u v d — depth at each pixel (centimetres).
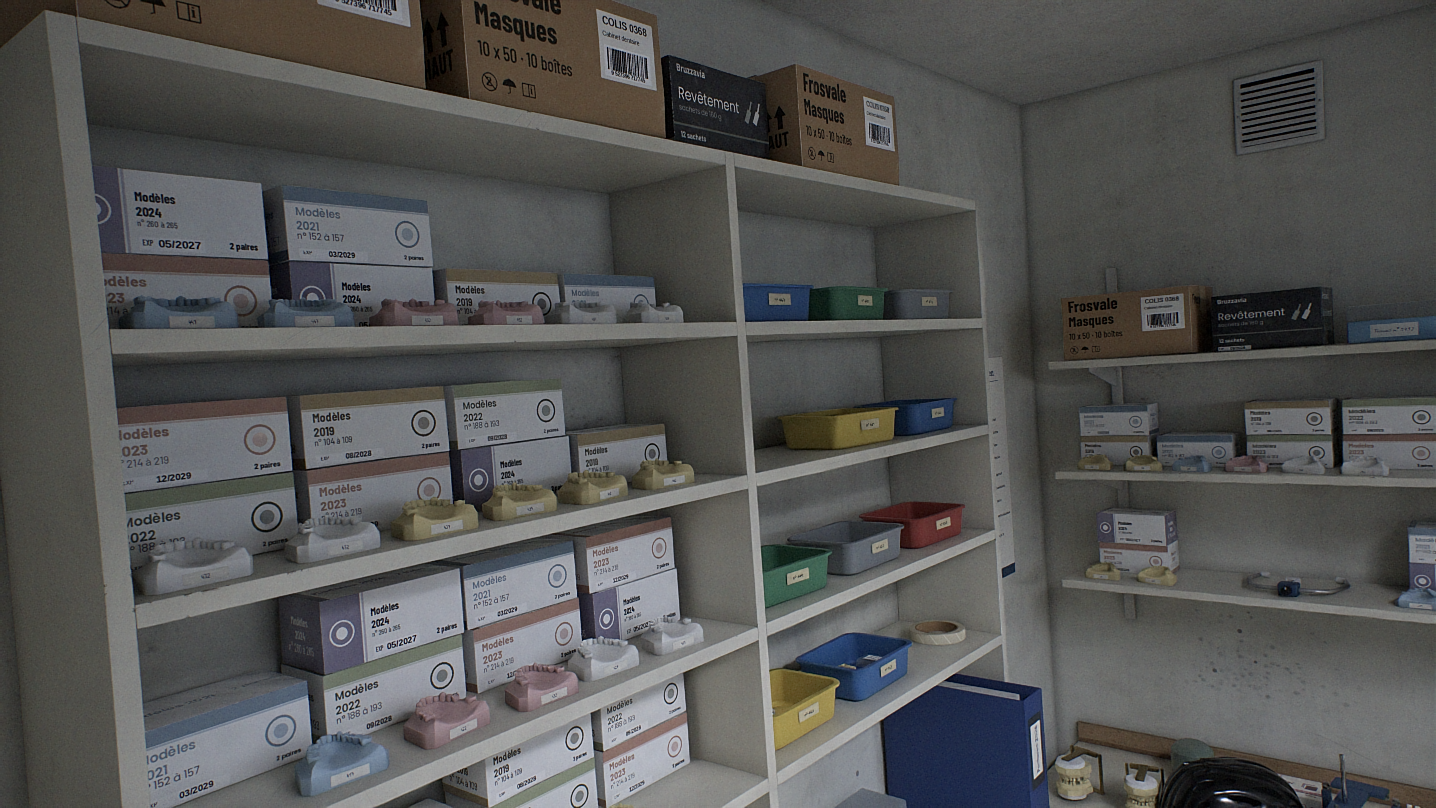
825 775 175.0
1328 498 214.7
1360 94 206.0
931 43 196.4
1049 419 253.1
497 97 97.3
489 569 108.5
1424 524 198.0
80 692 73.6
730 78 130.5
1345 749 216.5
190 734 84.3
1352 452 201.5
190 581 75.3
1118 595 245.2
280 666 100.2
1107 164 239.2
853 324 145.9
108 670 69.5
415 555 87.7
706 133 126.2
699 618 132.0
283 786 85.7
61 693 76.4
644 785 126.0
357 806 82.9
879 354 194.2
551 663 114.9
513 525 96.2
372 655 97.1
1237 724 230.0
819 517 176.1
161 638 91.8
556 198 130.4
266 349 78.1
